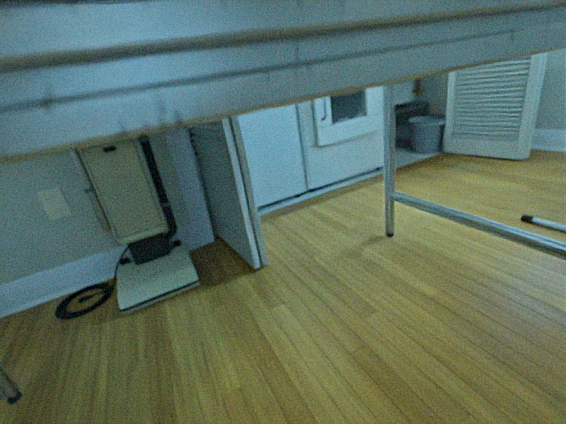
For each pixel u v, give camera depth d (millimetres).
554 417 586
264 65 89
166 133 1275
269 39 87
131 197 1127
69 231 1243
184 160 1348
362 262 1158
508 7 117
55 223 1213
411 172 2003
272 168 1757
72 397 806
